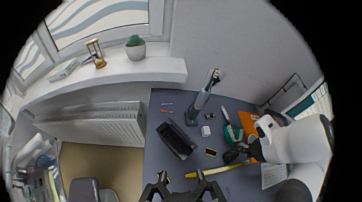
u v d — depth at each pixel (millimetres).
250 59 269
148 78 314
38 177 162
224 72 371
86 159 1030
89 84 301
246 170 373
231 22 153
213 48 277
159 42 410
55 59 298
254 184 346
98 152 1080
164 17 275
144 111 732
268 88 382
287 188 73
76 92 463
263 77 329
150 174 354
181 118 448
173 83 482
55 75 260
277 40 115
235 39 212
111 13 206
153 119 438
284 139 109
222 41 238
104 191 817
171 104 474
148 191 154
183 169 368
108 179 977
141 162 1083
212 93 529
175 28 220
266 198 312
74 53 351
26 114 404
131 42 241
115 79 303
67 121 483
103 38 324
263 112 518
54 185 192
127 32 327
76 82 274
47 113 499
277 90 364
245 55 261
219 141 419
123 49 368
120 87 493
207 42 258
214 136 426
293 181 70
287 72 217
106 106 570
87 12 143
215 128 442
